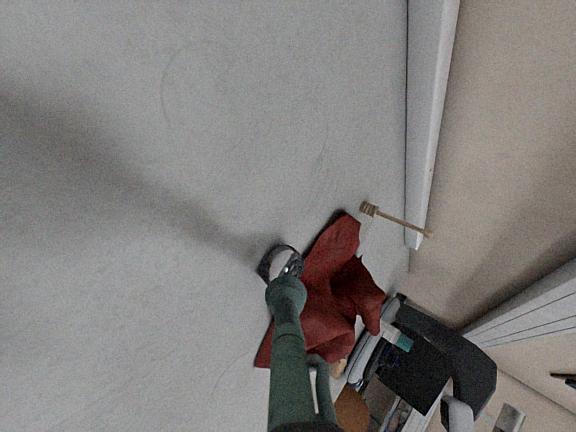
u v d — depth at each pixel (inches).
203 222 7.37
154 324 7.50
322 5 7.49
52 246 4.90
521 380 64.75
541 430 61.44
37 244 4.72
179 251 7.14
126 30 4.47
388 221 22.39
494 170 17.54
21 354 5.23
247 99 6.85
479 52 12.44
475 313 43.79
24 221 4.46
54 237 4.87
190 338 8.94
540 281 24.37
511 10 10.58
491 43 11.87
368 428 73.33
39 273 4.92
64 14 3.87
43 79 3.97
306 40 7.56
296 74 7.79
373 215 15.53
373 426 73.13
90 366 6.49
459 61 13.28
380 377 69.14
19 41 3.65
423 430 67.25
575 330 24.04
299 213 11.03
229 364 11.64
